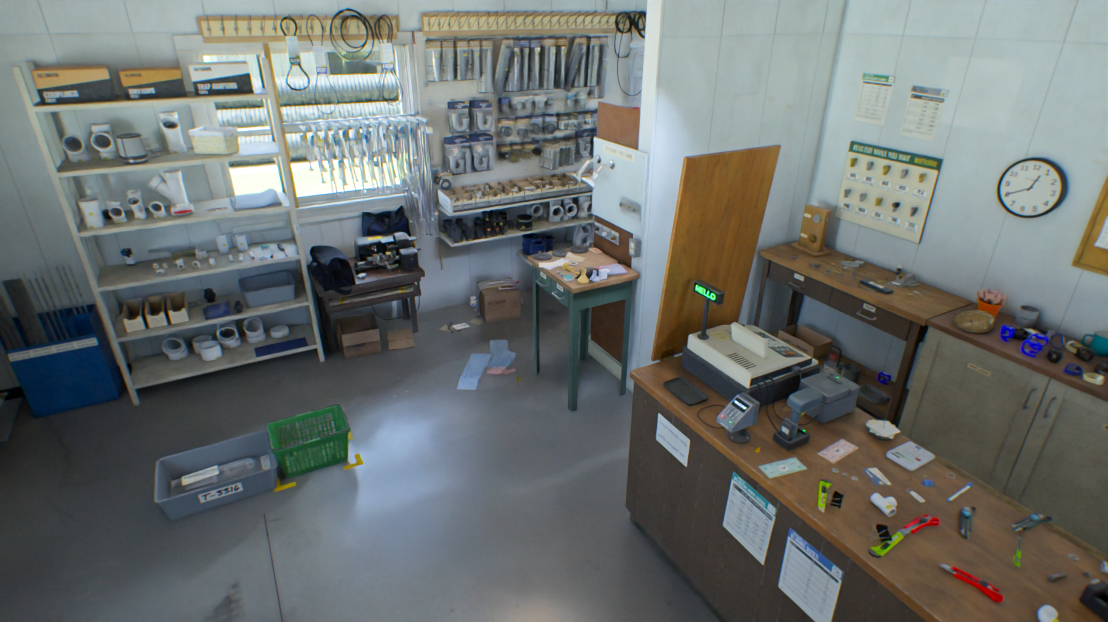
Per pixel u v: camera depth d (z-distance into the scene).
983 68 3.201
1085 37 2.809
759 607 2.360
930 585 1.749
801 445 2.306
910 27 3.476
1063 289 3.096
